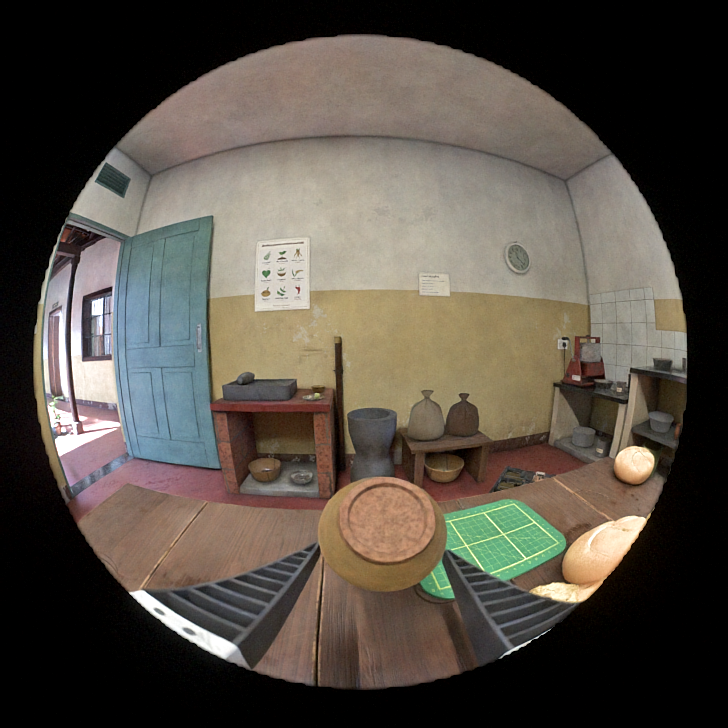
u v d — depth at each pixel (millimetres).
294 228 1906
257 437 2029
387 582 103
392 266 1972
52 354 3213
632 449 268
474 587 81
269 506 1478
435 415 1737
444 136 1774
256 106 1292
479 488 1611
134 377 1776
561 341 2094
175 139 1354
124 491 280
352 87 1216
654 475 889
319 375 2013
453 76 974
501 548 217
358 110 1498
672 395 959
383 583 103
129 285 1708
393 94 1290
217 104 1120
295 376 2005
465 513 294
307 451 2059
